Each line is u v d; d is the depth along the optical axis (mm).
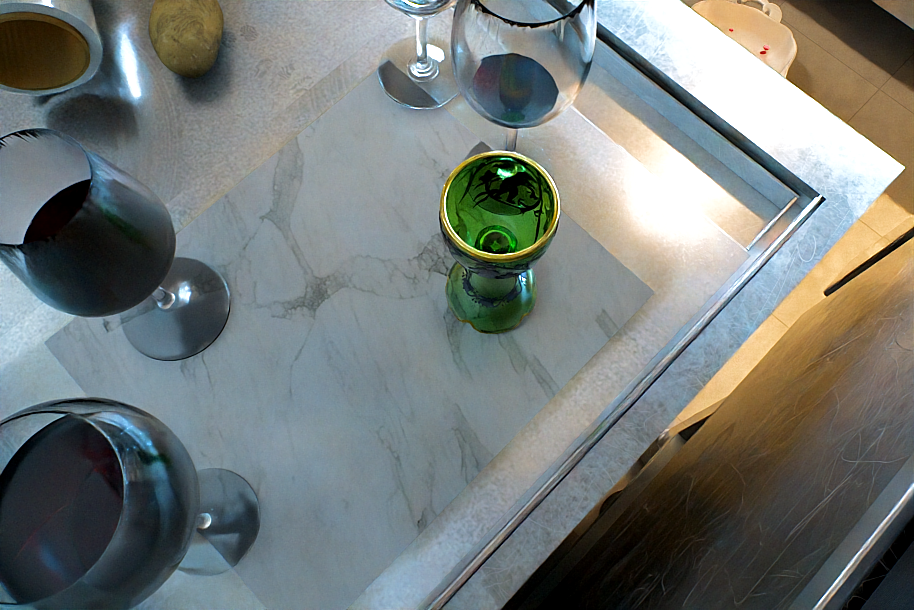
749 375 717
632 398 440
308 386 534
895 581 201
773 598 242
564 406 530
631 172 590
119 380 537
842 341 477
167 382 536
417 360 539
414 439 521
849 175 576
